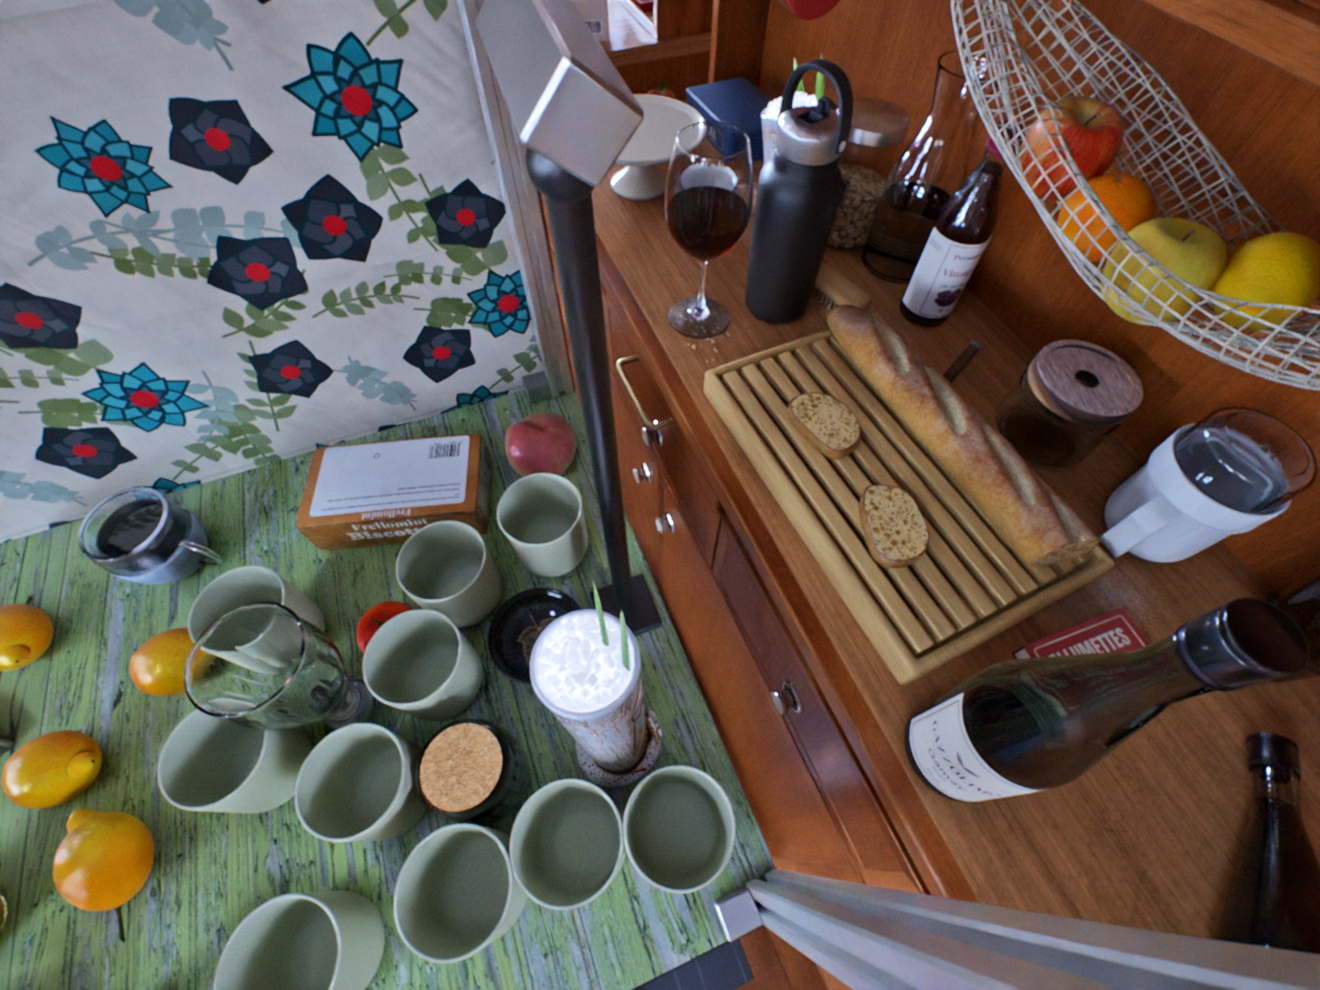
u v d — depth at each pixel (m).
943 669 0.511
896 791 0.460
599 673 0.377
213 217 0.472
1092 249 0.445
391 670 0.529
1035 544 0.502
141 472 0.641
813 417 0.597
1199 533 0.501
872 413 0.621
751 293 0.717
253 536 0.649
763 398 0.631
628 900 0.473
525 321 0.681
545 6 0.166
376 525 0.606
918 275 0.701
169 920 0.459
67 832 0.491
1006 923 0.148
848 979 0.241
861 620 0.523
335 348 0.613
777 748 0.778
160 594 0.611
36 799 0.463
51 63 0.363
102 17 0.356
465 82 0.465
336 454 0.641
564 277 0.245
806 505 0.559
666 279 0.791
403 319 0.617
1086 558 0.529
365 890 0.474
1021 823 0.447
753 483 0.615
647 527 1.195
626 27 1.200
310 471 0.629
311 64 0.418
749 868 0.485
